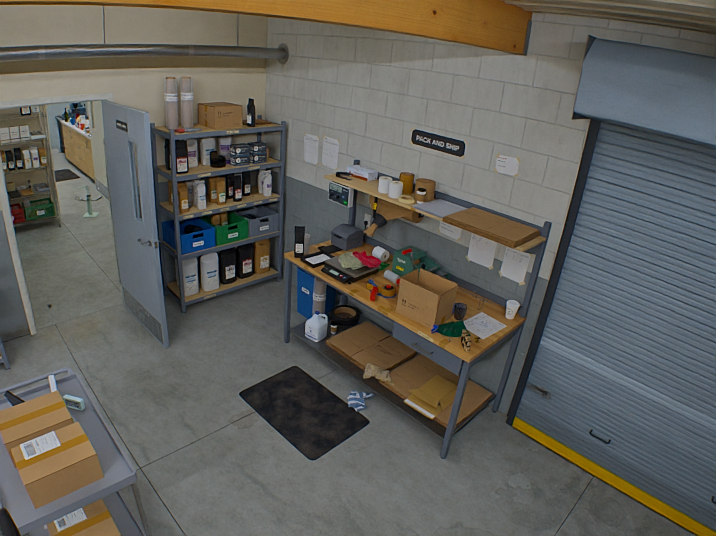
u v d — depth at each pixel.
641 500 2.800
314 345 4.000
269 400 3.540
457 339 2.929
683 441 2.556
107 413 3.225
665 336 2.538
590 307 2.858
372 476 2.971
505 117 3.025
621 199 2.566
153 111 4.078
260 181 4.891
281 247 5.172
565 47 2.617
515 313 3.187
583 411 3.038
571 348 3.011
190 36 4.049
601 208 2.667
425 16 2.050
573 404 3.086
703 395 2.428
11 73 3.141
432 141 3.495
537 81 2.802
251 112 4.319
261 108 4.878
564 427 3.180
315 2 1.624
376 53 3.665
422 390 3.405
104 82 3.677
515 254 3.221
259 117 4.857
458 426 3.234
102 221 6.530
